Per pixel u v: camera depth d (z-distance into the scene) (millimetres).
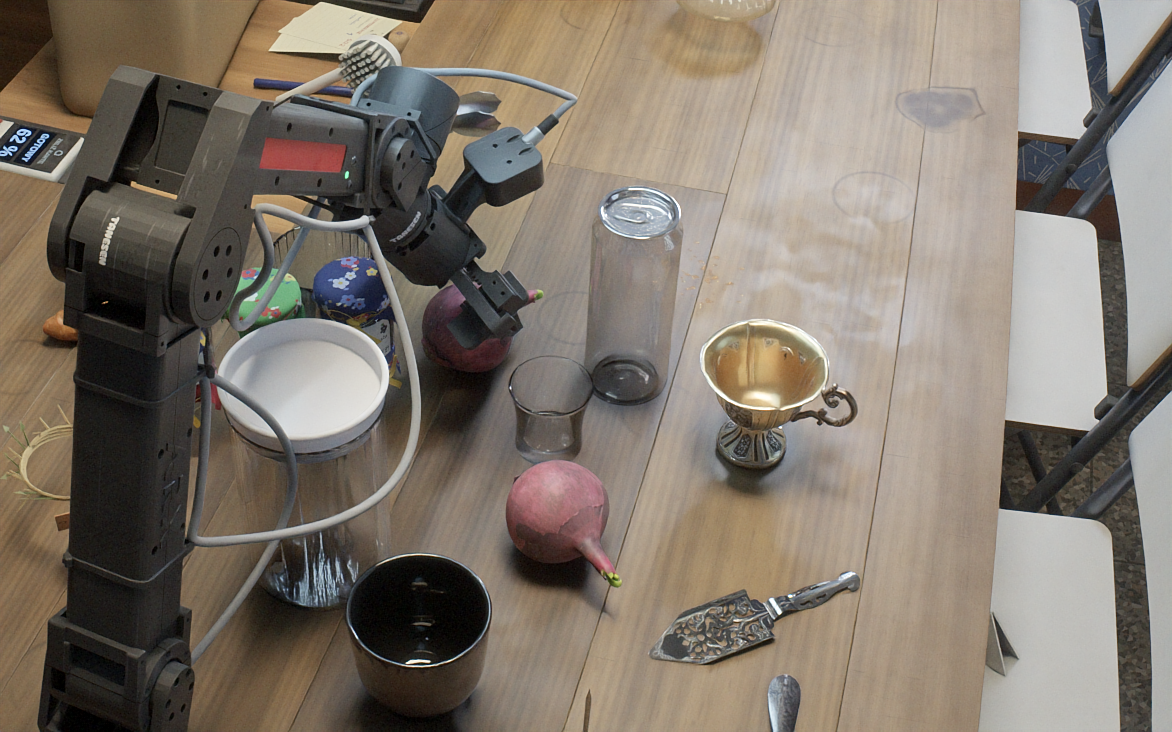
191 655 894
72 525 808
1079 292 1656
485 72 1128
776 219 1389
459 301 1195
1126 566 2195
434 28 1656
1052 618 1284
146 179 809
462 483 1128
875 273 1325
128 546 796
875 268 1331
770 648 997
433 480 1130
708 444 1160
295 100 1000
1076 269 1689
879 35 1648
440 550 1073
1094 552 1345
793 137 1494
